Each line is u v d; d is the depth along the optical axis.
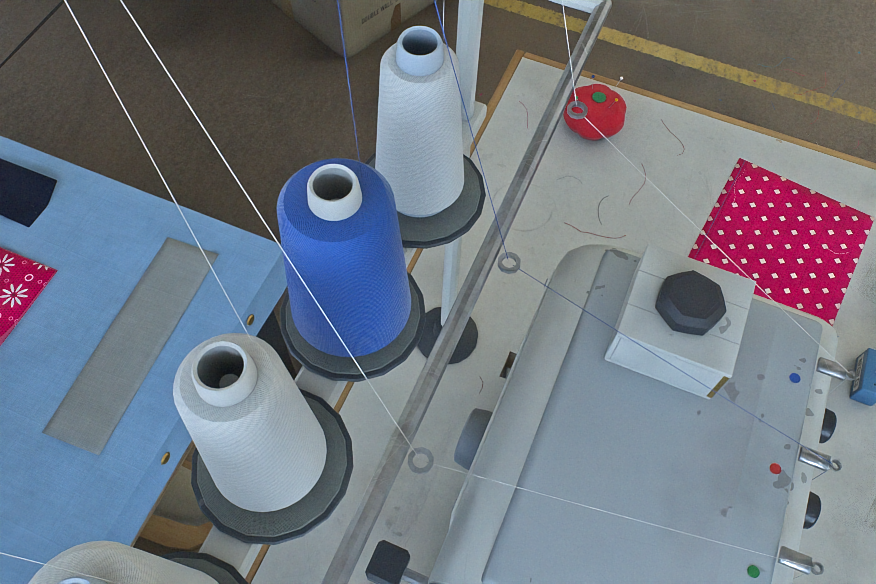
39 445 0.589
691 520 0.388
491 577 0.373
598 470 0.399
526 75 0.966
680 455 0.404
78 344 0.630
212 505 0.371
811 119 1.932
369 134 1.879
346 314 0.364
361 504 0.266
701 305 0.396
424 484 0.715
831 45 2.059
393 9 1.994
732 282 0.415
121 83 1.941
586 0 0.390
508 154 0.905
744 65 2.017
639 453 0.404
